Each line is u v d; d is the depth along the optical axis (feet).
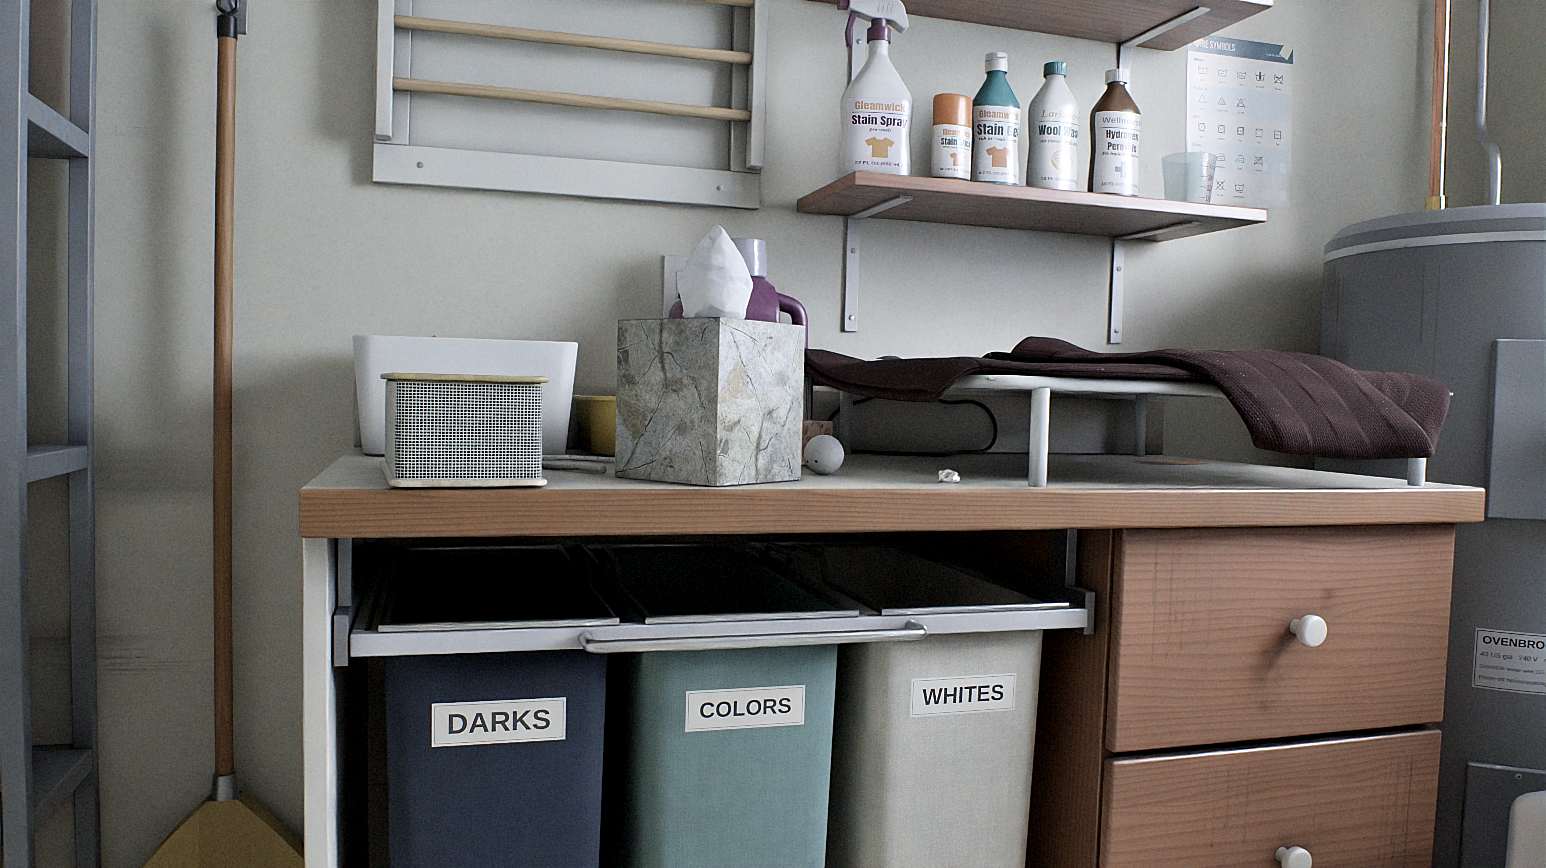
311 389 4.776
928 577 4.800
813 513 3.309
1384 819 4.129
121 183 4.516
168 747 4.686
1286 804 3.988
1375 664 4.071
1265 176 6.122
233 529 4.716
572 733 3.386
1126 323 5.919
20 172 3.615
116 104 4.493
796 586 4.104
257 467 4.730
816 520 3.313
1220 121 6.017
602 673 3.439
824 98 5.367
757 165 5.120
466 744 3.295
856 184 4.609
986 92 5.046
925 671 3.713
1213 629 3.849
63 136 4.040
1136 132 5.260
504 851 3.354
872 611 3.697
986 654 3.774
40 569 4.507
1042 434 3.580
